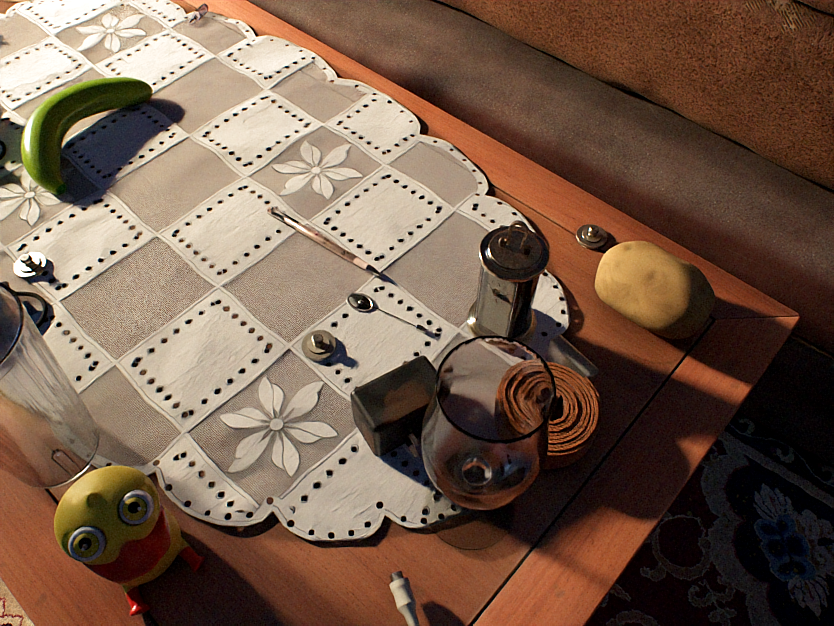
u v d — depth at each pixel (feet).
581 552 1.560
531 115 3.150
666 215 2.905
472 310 1.901
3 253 2.095
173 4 2.900
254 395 1.803
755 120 2.718
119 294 2.000
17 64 2.653
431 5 3.666
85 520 1.279
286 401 1.775
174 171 2.308
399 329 1.914
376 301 1.974
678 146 3.005
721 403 1.784
